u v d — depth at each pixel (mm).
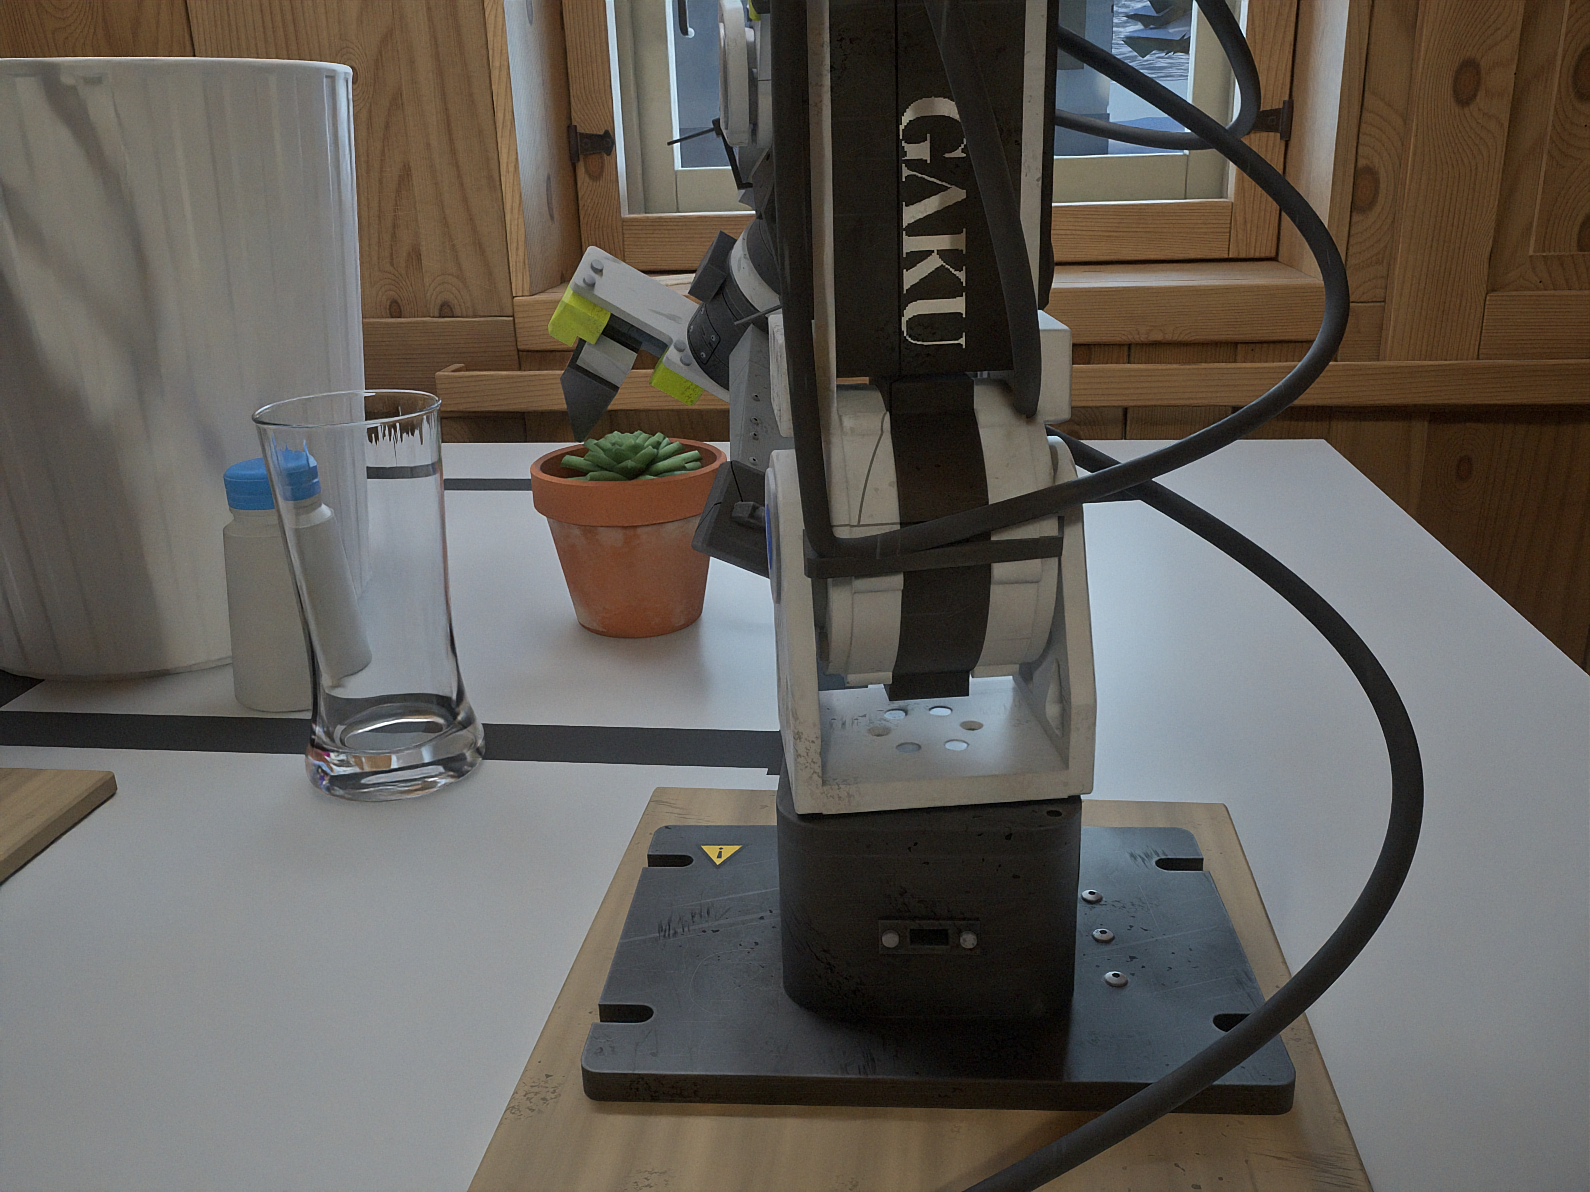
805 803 343
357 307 707
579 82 1265
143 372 601
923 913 347
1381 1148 333
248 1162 341
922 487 325
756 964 383
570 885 462
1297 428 1133
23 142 551
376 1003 402
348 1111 358
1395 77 1036
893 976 354
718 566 793
